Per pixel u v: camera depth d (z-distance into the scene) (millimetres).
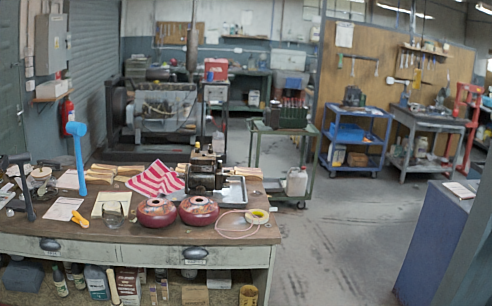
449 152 4741
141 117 4165
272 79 6619
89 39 3943
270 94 6806
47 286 1462
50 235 1140
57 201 1331
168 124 4355
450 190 1818
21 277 1375
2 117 2122
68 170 1610
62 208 1285
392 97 4299
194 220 1228
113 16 4996
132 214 1311
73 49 3426
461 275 1499
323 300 2196
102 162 4090
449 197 1737
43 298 1378
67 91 2949
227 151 4732
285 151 4887
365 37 3959
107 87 3940
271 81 6765
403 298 2101
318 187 3867
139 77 5962
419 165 4183
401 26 6569
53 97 2682
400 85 4246
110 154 4104
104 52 4708
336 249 2769
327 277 2429
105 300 1454
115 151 4138
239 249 1272
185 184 1465
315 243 2843
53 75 3053
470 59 4198
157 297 1534
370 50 4029
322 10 3791
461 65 4221
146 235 1190
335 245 2824
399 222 3207
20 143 2453
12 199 1256
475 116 4231
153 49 6257
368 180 4131
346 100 3926
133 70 5930
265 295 1383
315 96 4185
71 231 1150
